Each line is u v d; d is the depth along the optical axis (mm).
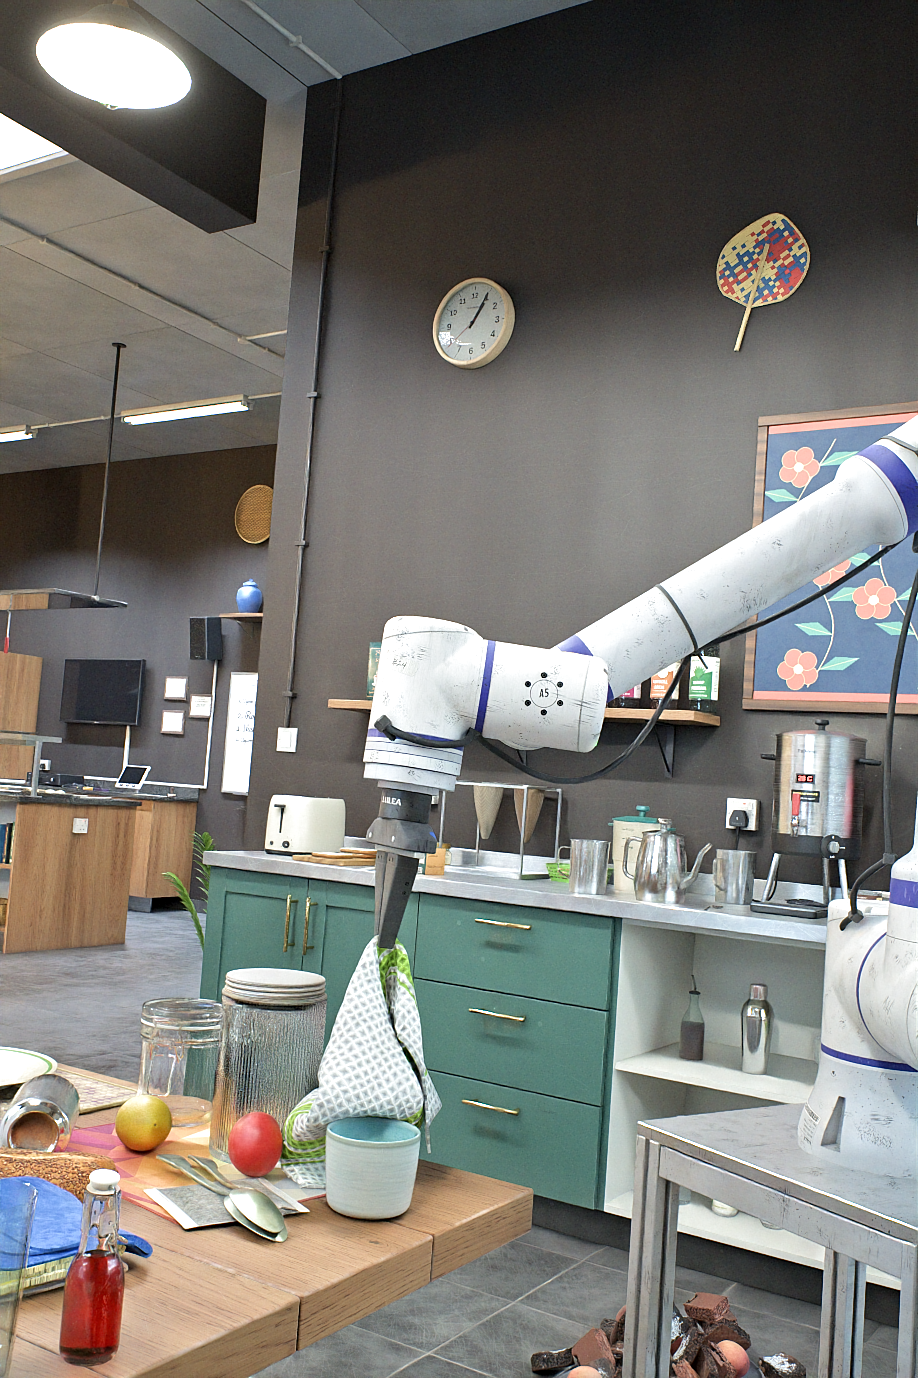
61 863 7659
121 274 6876
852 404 3614
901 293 3571
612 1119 3254
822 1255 2966
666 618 1418
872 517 1434
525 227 4271
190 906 5065
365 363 4583
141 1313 906
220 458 10483
